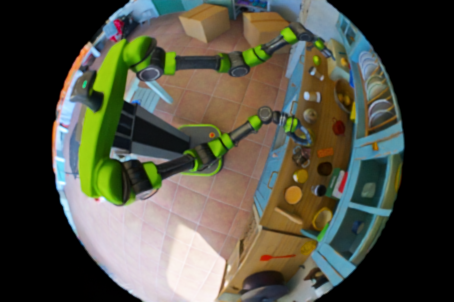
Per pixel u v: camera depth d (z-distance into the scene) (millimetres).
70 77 1370
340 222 374
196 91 1881
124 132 589
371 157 319
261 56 570
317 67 895
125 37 2165
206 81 1887
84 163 290
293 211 804
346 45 487
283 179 832
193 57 557
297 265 740
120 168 348
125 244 1708
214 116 1821
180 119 1851
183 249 1655
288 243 777
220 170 1666
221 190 1717
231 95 1836
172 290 1536
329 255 313
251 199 1679
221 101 1836
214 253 1623
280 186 829
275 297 501
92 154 291
